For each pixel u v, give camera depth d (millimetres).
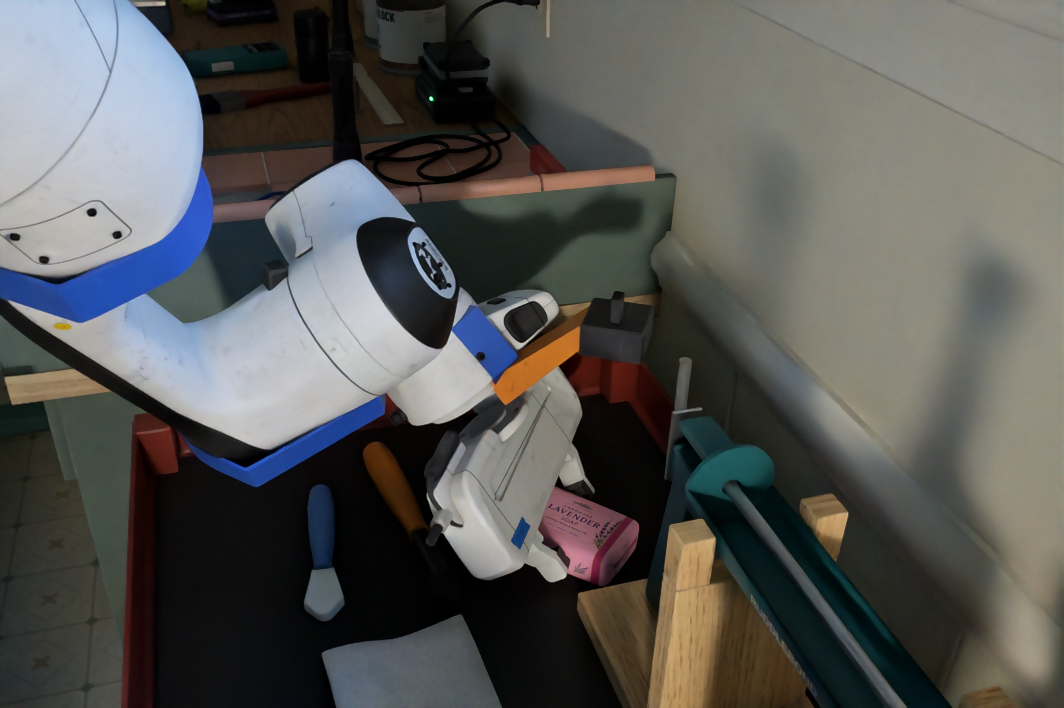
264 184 1198
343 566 752
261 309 583
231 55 1553
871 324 685
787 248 776
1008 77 519
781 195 774
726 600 564
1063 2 442
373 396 605
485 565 667
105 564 998
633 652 668
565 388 810
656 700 601
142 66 380
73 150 362
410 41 1558
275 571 746
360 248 573
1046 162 521
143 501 795
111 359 497
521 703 650
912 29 584
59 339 471
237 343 581
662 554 668
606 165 1119
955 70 555
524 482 709
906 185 630
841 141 690
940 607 648
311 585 718
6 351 839
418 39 1559
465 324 678
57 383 867
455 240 912
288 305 575
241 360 578
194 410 564
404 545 773
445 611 716
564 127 1237
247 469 588
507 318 699
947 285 606
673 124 940
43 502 2067
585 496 793
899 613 692
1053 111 494
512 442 722
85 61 355
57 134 354
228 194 1186
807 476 785
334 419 604
